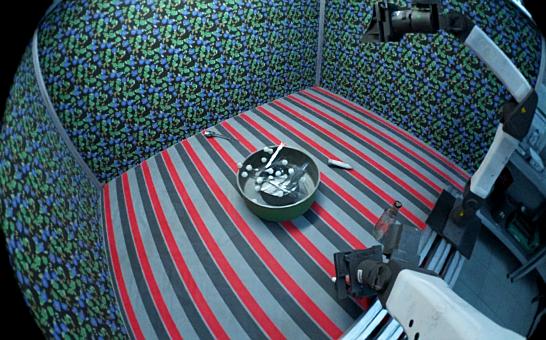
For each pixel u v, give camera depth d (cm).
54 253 23.2
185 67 69.0
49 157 33.3
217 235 56.2
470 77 54.3
